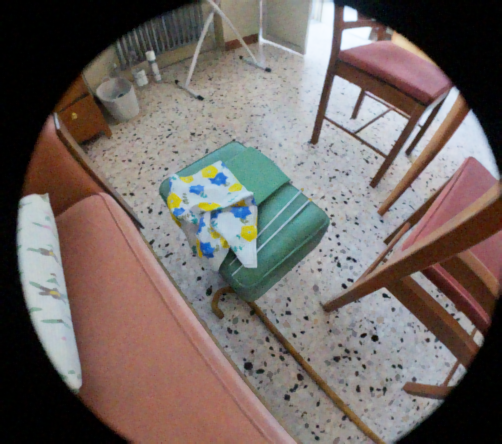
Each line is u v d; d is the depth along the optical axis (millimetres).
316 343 692
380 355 670
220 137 1145
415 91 595
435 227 350
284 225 529
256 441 249
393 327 710
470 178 408
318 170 1037
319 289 774
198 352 304
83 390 256
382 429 562
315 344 690
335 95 1359
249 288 483
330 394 601
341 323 720
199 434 244
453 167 1078
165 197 593
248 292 484
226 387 284
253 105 1286
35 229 268
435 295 758
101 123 1067
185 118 1230
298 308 743
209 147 1109
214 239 505
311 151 1098
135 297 329
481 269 215
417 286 347
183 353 295
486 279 210
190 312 392
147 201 950
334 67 763
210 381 283
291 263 547
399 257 323
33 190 348
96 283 338
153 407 252
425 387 523
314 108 1279
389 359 663
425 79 622
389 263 355
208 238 491
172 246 849
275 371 653
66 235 372
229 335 702
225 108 1272
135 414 245
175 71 1532
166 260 822
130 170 1040
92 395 251
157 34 1306
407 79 606
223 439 244
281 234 525
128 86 1235
